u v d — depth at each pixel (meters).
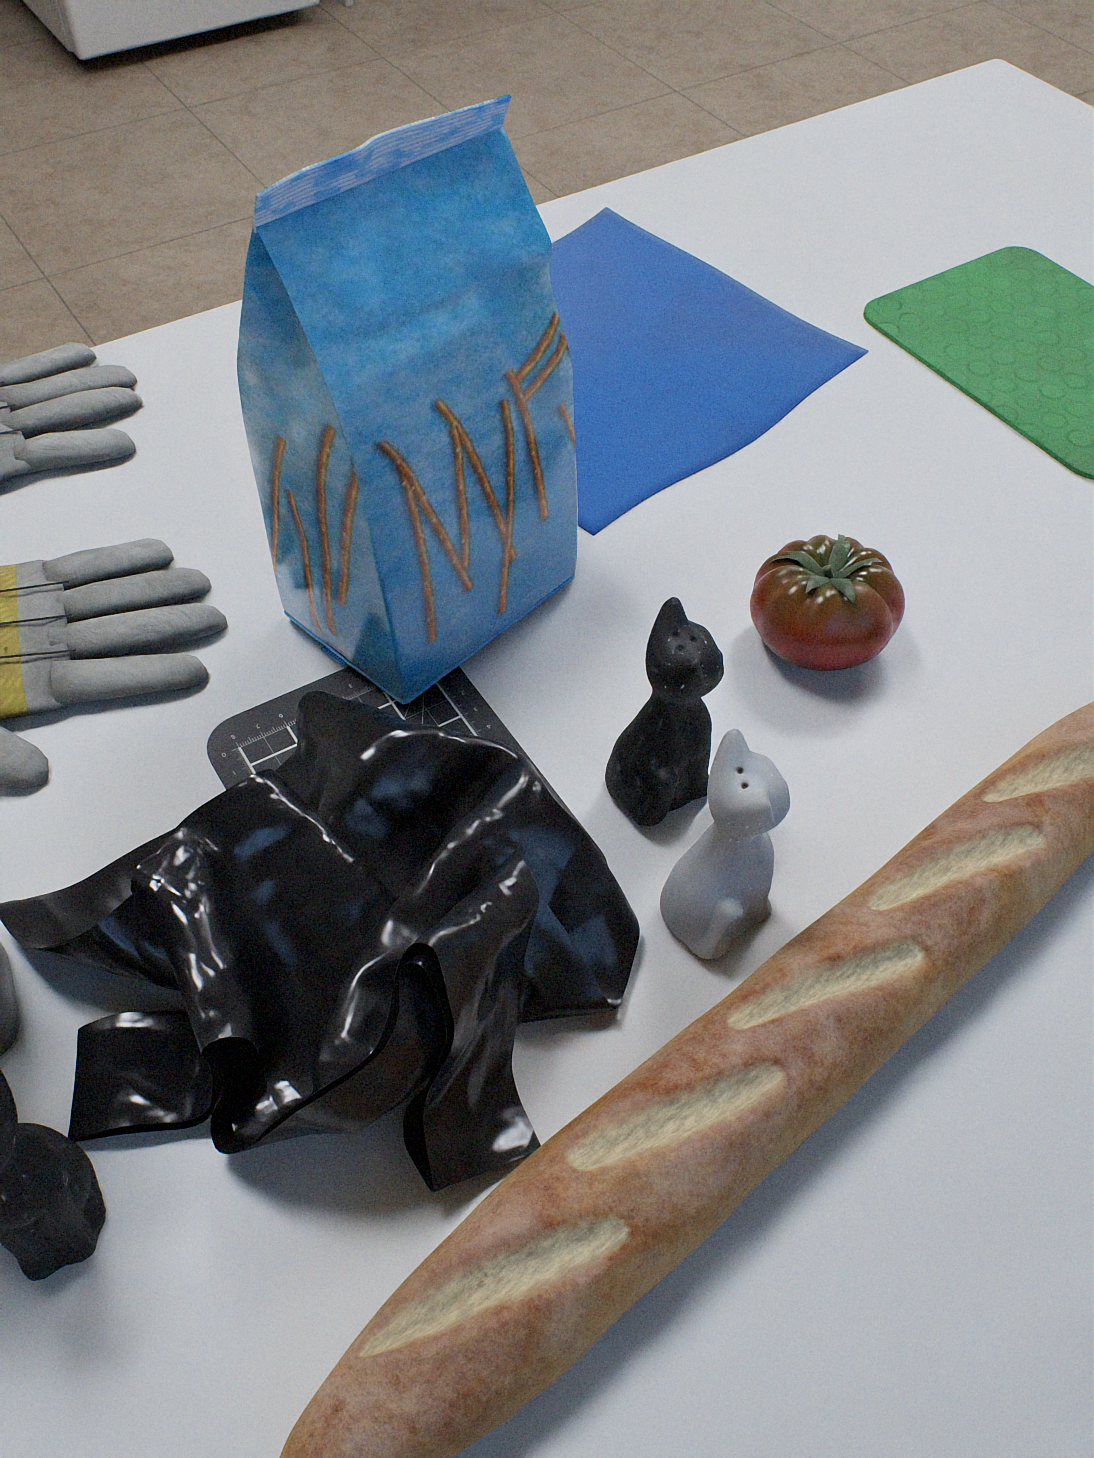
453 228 0.531
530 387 0.580
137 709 0.629
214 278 2.175
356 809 0.549
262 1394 0.438
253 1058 0.507
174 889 0.481
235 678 0.643
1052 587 0.696
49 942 0.524
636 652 0.660
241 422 0.773
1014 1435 0.435
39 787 0.598
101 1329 0.450
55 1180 0.433
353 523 0.555
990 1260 0.471
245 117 2.539
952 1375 0.446
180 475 0.741
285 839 0.514
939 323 0.848
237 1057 0.479
